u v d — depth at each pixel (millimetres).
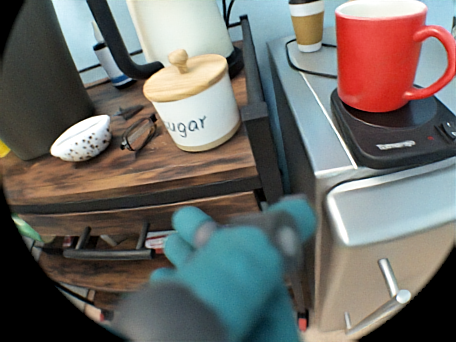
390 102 197
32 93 277
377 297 280
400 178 186
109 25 247
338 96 250
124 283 493
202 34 313
